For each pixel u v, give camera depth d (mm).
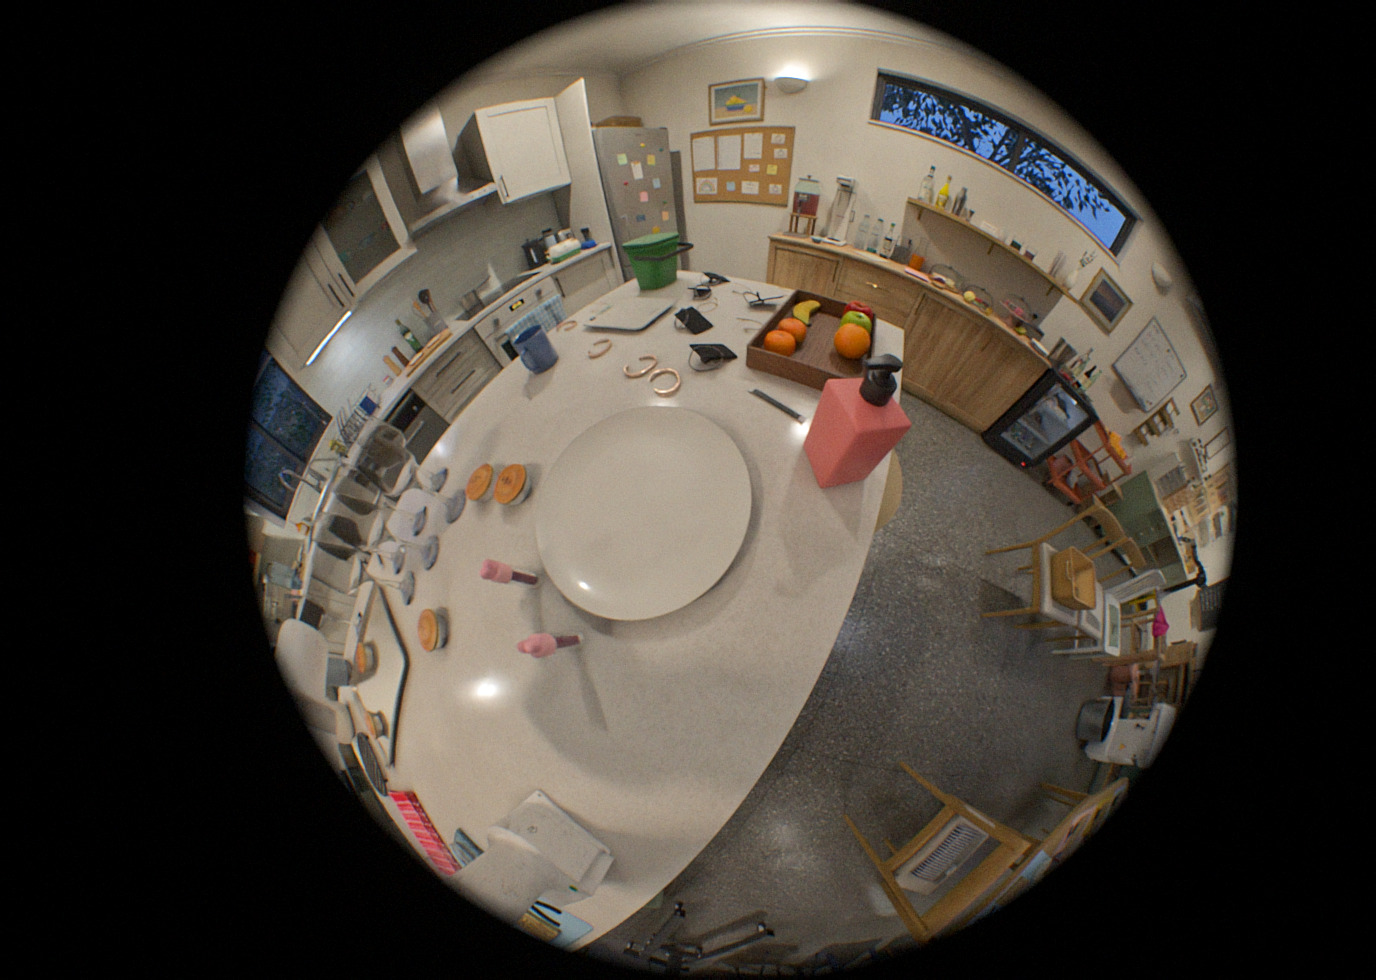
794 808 590
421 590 219
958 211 675
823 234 1345
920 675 881
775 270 1464
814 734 788
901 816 479
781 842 477
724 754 183
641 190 1029
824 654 238
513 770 127
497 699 176
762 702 213
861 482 337
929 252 1066
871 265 1129
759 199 1255
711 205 1413
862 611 1054
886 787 599
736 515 292
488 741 139
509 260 985
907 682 872
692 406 393
